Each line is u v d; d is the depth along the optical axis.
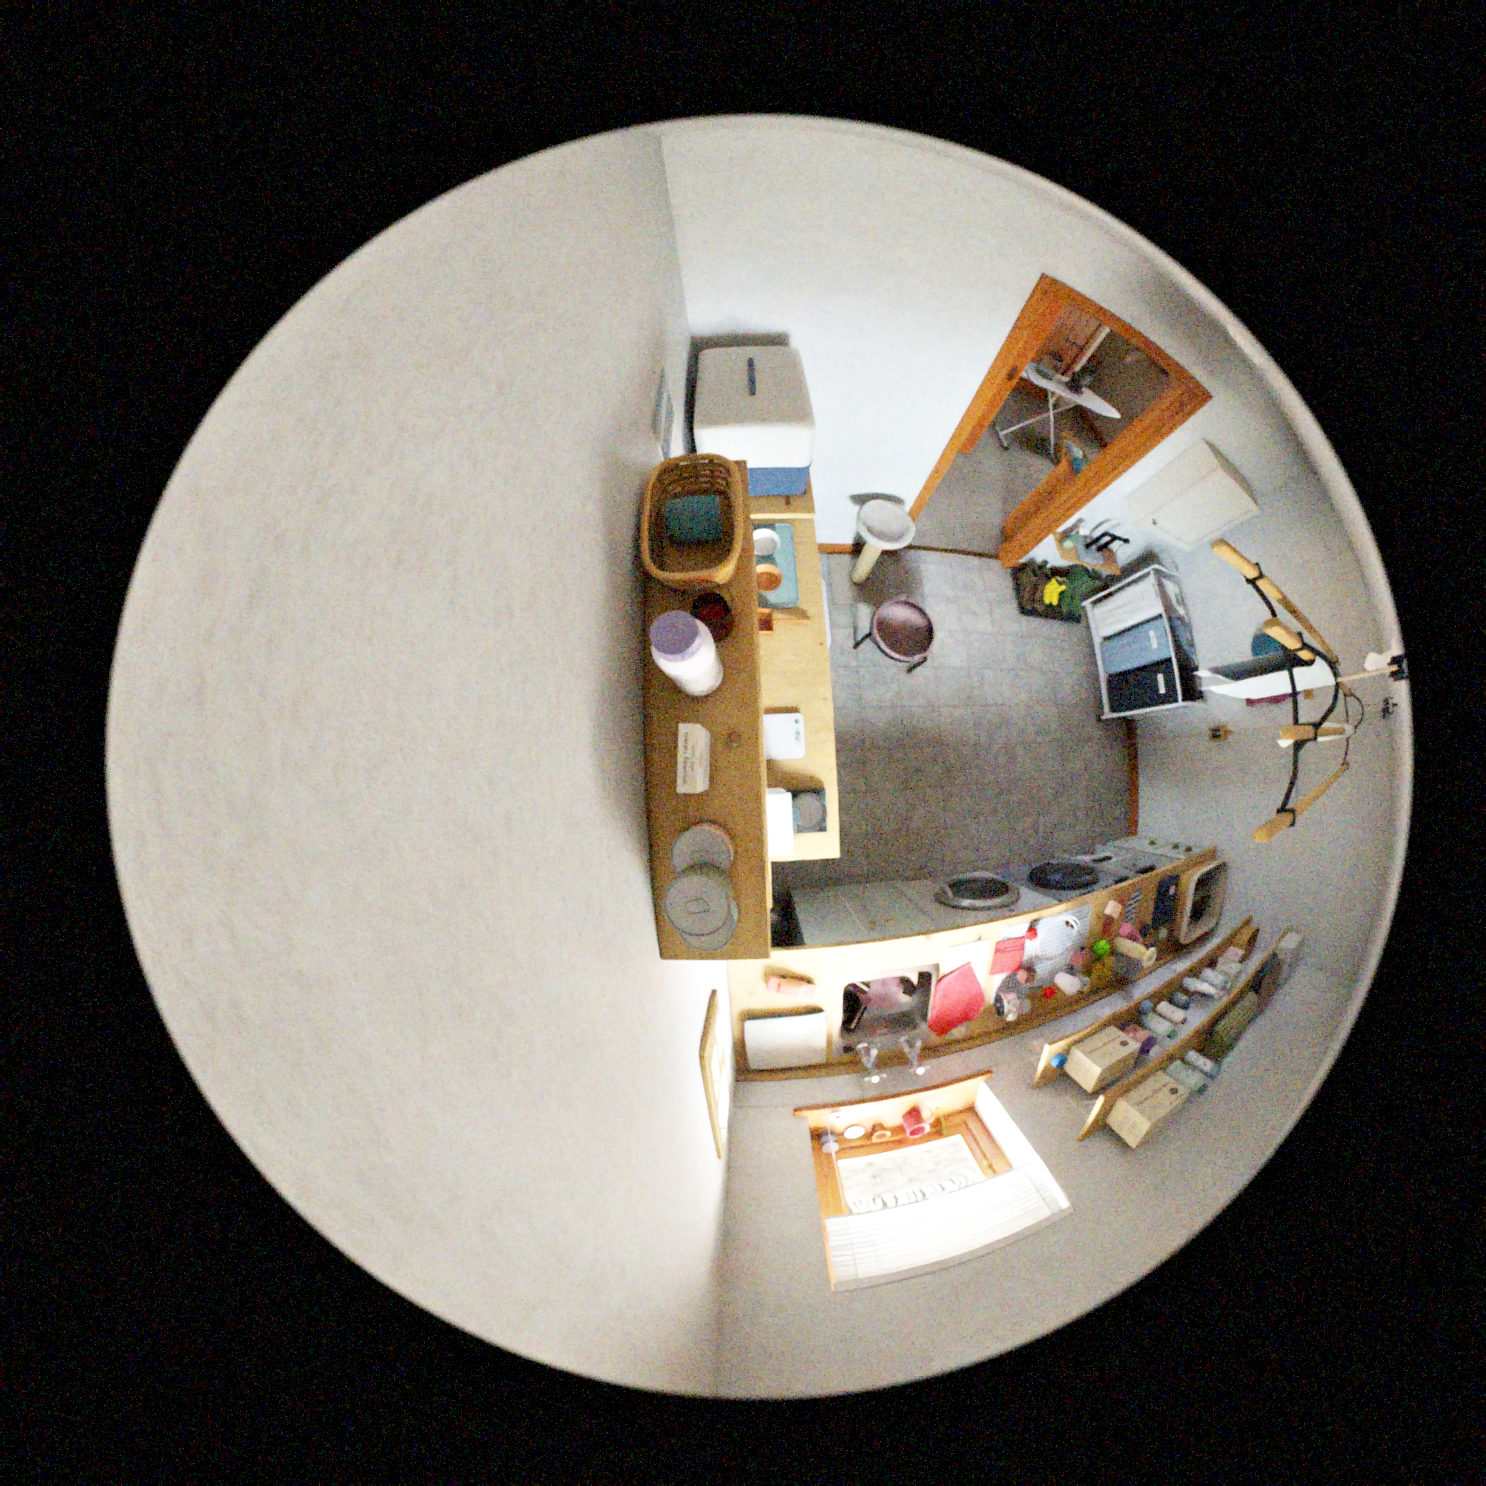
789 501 1.033
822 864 2.243
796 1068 1.316
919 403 1.051
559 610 0.283
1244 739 1.147
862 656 2.288
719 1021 0.910
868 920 1.581
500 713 0.209
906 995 1.485
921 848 2.247
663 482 0.493
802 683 1.516
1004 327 0.565
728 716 0.526
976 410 1.010
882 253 0.395
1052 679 2.288
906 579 2.308
